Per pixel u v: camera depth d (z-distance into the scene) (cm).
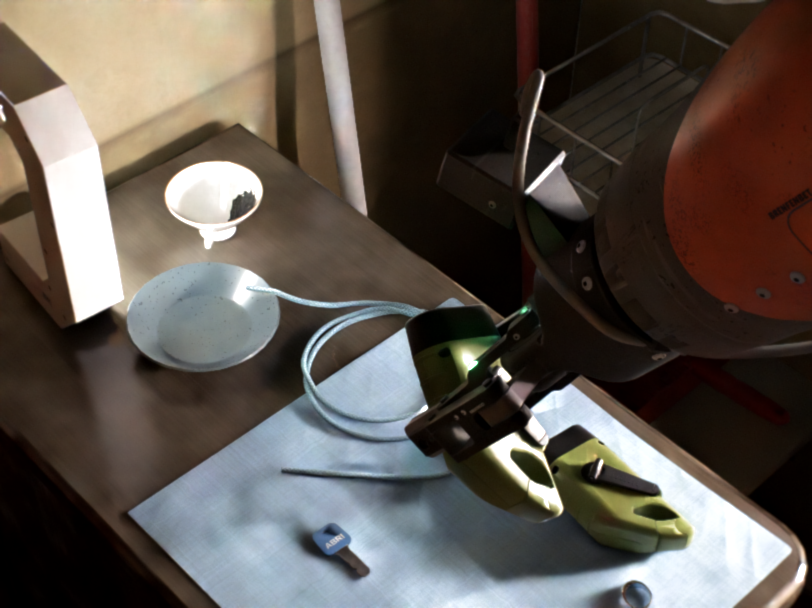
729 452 160.2
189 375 109.2
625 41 163.6
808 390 167.0
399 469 103.0
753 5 147.0
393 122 152.5
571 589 96.0
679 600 95.6
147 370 109.5
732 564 97.7
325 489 101.6
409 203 163.1
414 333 74.9
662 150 56.4
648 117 153.6
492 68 160.1
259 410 106.8
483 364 68.7
